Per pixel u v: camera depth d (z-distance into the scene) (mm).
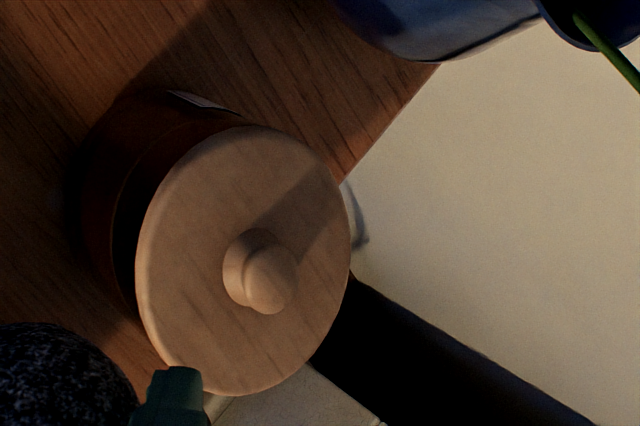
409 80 567
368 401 1734
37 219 495
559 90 822
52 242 499
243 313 439
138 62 503
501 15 435
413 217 1265
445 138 1046
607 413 1192
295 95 541
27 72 482
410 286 1453
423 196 1194
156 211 418
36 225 495
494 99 914
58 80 488
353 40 549
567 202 934
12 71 479
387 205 1308
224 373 440
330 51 545
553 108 847
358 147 561
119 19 496
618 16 420
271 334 446
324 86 547
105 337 518
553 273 1056
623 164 820
